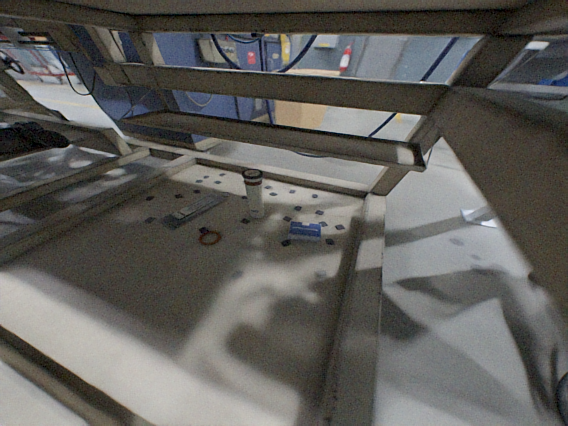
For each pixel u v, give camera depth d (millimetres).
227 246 544
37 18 380
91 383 312
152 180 762
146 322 385
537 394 409
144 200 698
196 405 296
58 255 501
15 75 3719
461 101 313
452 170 1259
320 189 798
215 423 283
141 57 593
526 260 119
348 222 642
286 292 444
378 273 450
